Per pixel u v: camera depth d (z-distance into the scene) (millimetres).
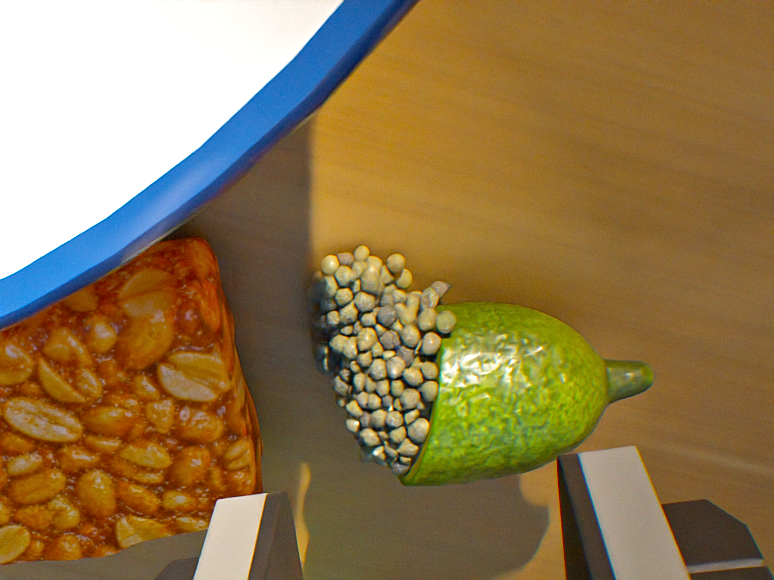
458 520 195
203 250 152
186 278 148
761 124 140
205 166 76
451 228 153
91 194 83
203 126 77
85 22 92
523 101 140
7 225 87
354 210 152
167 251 152
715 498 188
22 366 154
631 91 138
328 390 176
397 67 138
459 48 135
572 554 101
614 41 134
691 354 167
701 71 136
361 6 68
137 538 178
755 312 160
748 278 156
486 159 146
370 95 140
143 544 204
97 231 81
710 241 153
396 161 147
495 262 157
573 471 100
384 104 141
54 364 154
